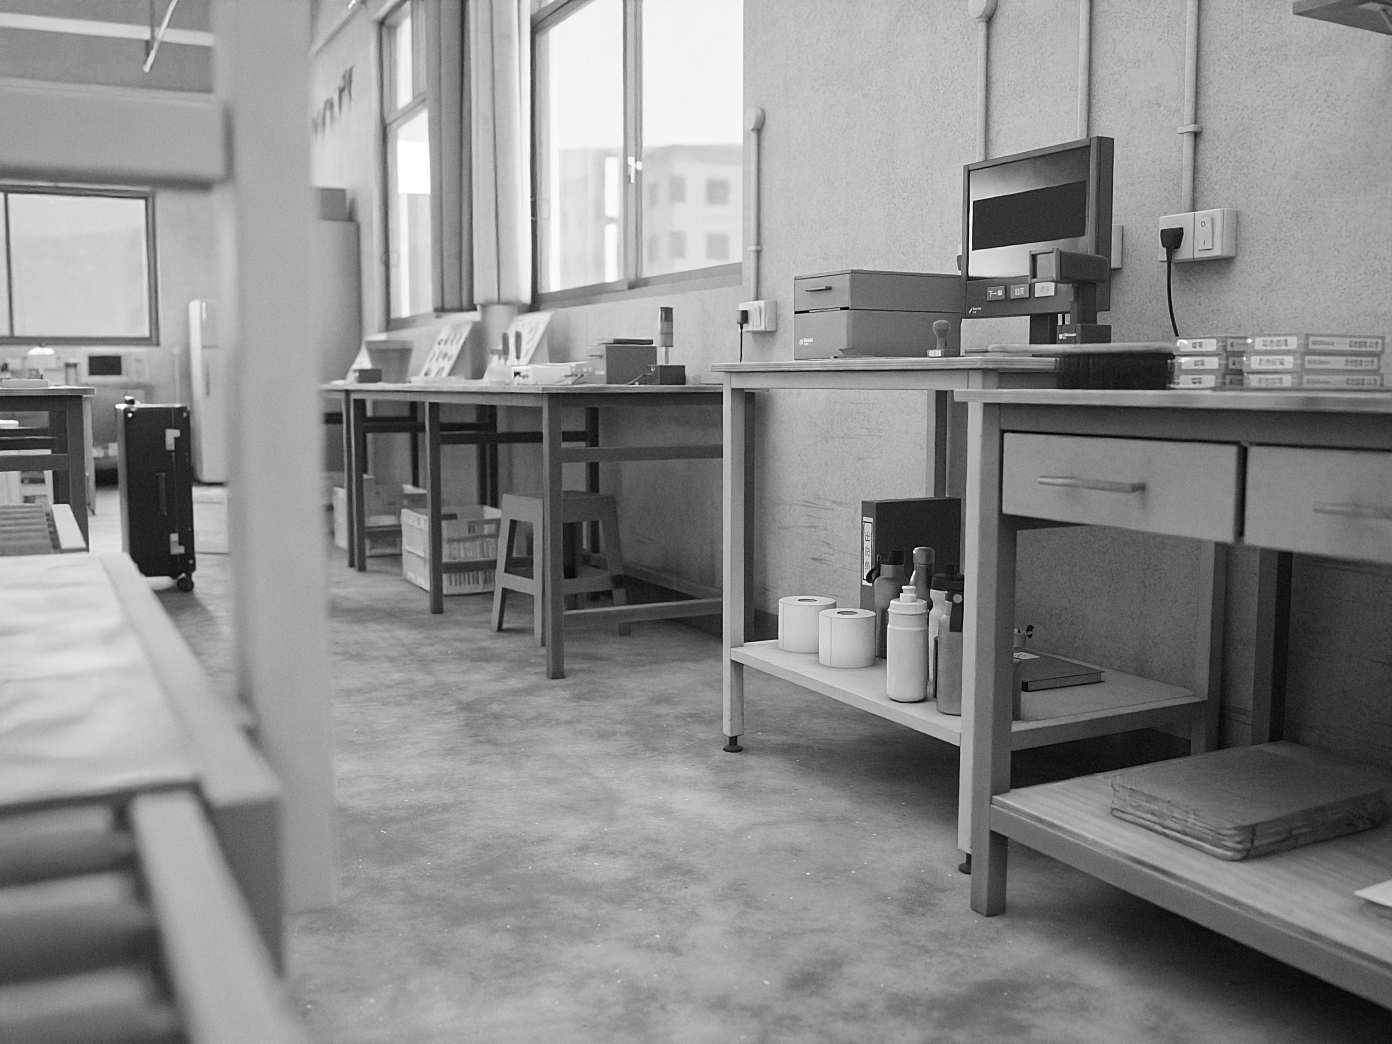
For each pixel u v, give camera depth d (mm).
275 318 824
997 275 2593
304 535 845
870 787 2648
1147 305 2552
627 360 3924
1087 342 2231
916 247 3193
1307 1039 1611
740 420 2830
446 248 6026
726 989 1762
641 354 3944
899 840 2340
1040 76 2779
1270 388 1527
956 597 2265
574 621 3627
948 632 2276
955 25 3017
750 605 3882
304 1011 1693
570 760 2838
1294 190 2241
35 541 1591
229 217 828
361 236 8146
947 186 3076
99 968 481
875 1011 1699
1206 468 1579
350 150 8306
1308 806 1754
